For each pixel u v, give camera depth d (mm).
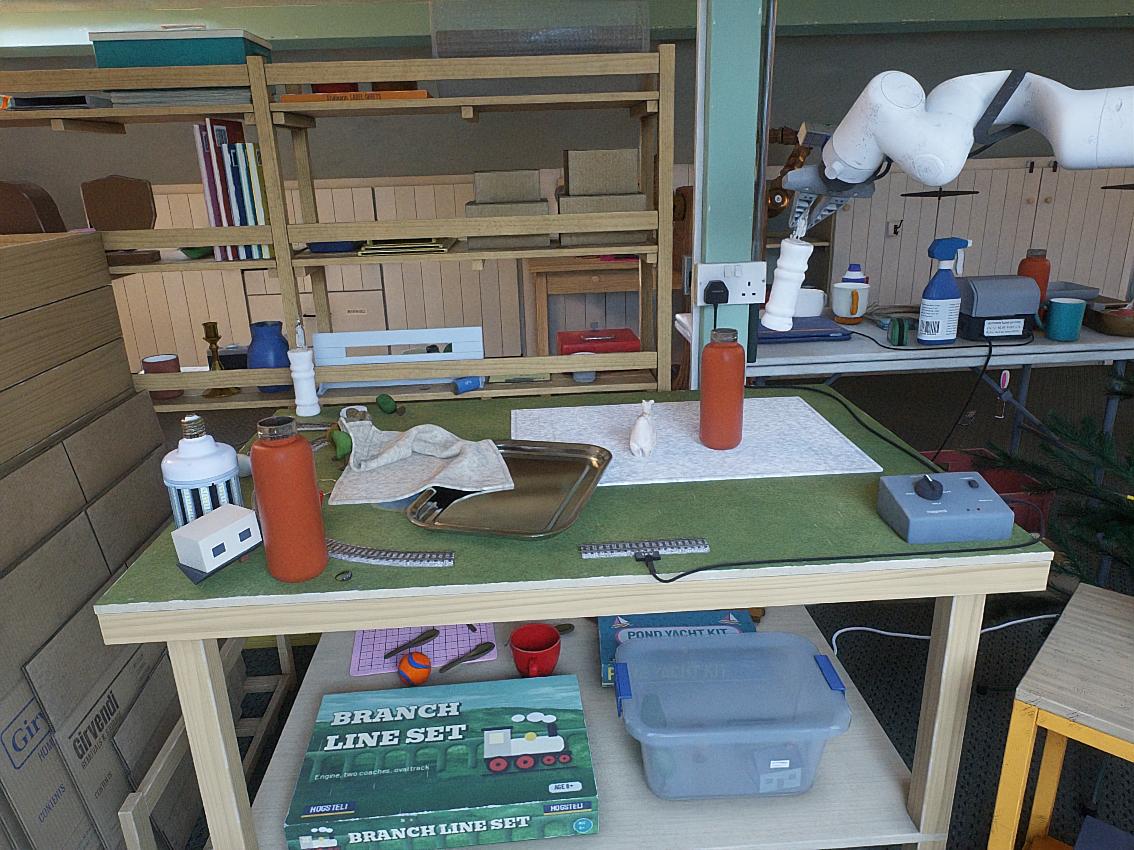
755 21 1555
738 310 1739
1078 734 918
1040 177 4139
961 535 1042
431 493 1215
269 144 1681
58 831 1227
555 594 999
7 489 1275
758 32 1562
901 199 4136
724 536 1088
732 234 1686
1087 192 4177
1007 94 944
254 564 1055
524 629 1597
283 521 966
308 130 3585
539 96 1680
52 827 1215
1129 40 3307
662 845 1193
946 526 1037
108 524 1498
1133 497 1542
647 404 1418
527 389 1885
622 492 1240
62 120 1656
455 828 1186
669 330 1858
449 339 1905
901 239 4204
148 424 1742
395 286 4136
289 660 1937
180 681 1044
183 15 2845
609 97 1688
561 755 1274
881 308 2463
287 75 1642
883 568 1012
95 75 1623
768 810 1250
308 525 982
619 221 1774
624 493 1236
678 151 3914
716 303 1670
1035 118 958
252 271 4072
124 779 1394
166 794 1486
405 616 998
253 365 1883
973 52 3325
